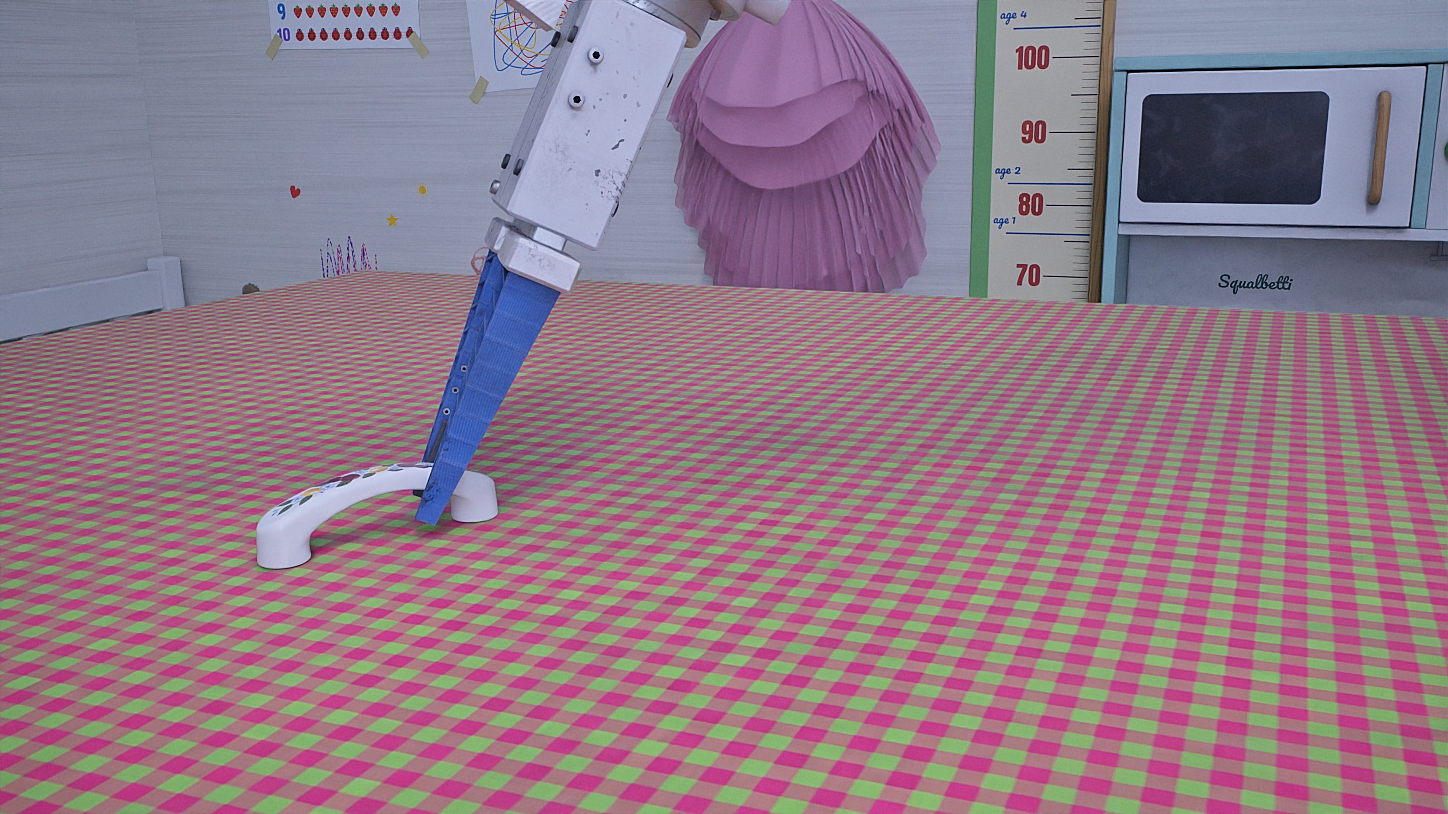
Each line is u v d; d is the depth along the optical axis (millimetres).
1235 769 325
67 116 2293
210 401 728
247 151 2387
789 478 569
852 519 514
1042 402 695
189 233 2478
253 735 350
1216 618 415
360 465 599
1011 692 367
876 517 516
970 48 1887
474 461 603
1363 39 1707
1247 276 1800
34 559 486
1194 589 438
